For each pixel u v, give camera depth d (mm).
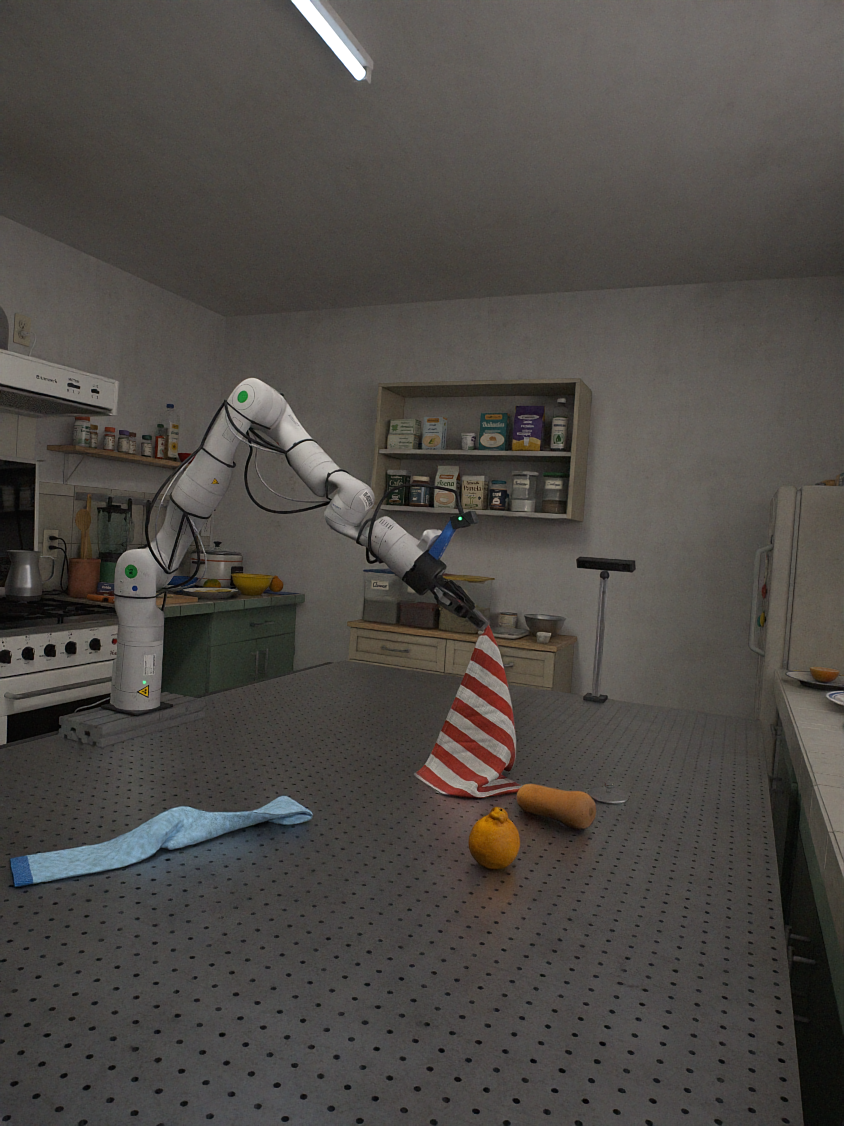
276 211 2506
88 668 2453
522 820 1149
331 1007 662
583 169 2086
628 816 1192
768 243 2487
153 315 3387
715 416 2897
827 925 1032
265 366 3758
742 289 2854
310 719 1676
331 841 1025
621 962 765
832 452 2731
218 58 1673
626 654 3039
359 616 3542
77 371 2488
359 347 3538
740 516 2862
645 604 3008
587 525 3103
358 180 2245
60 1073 553
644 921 854
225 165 2194
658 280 2920
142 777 1224
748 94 1674
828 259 2578
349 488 1325
